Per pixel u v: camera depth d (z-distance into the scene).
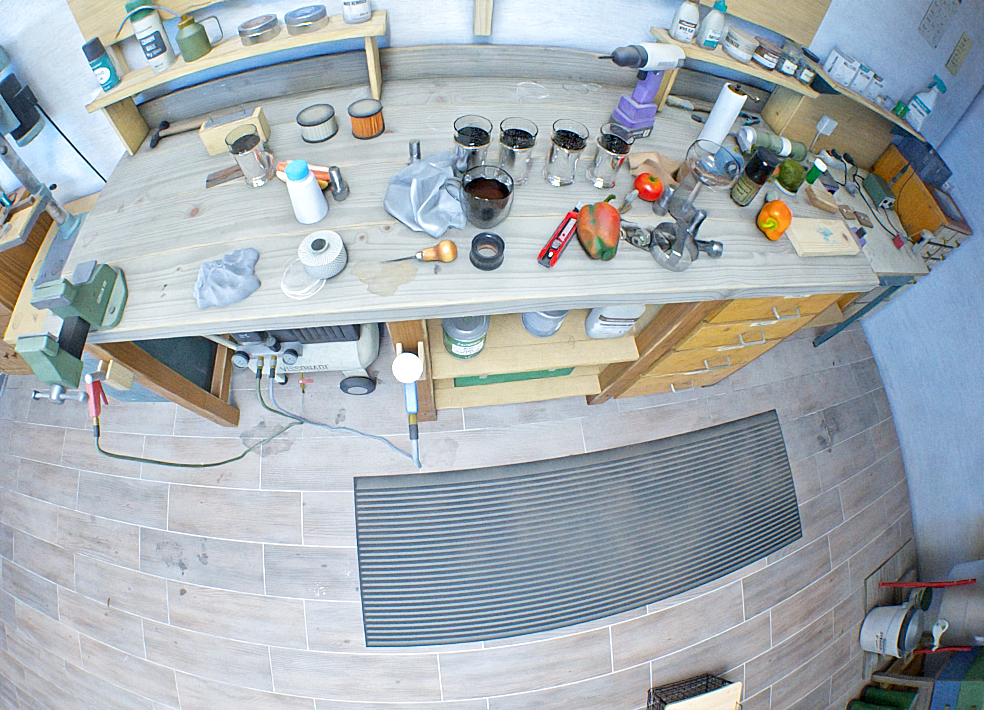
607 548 1.167
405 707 0.904
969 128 0.566
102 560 1.035
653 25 0.742
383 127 0.762
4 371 1.252
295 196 0.588
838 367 1.463
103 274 0.539
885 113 0.655
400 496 1.259
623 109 0.731
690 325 0.816
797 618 0.929
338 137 0.756
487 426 1.379
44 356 0.391
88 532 1.080
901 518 1.027
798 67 0.675
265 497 1.238
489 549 1.177
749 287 0.597
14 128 0.537
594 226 0.569
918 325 1.140
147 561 1.071
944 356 0.952
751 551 1.105
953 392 0.874
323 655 0.984
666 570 1.111
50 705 0.575
